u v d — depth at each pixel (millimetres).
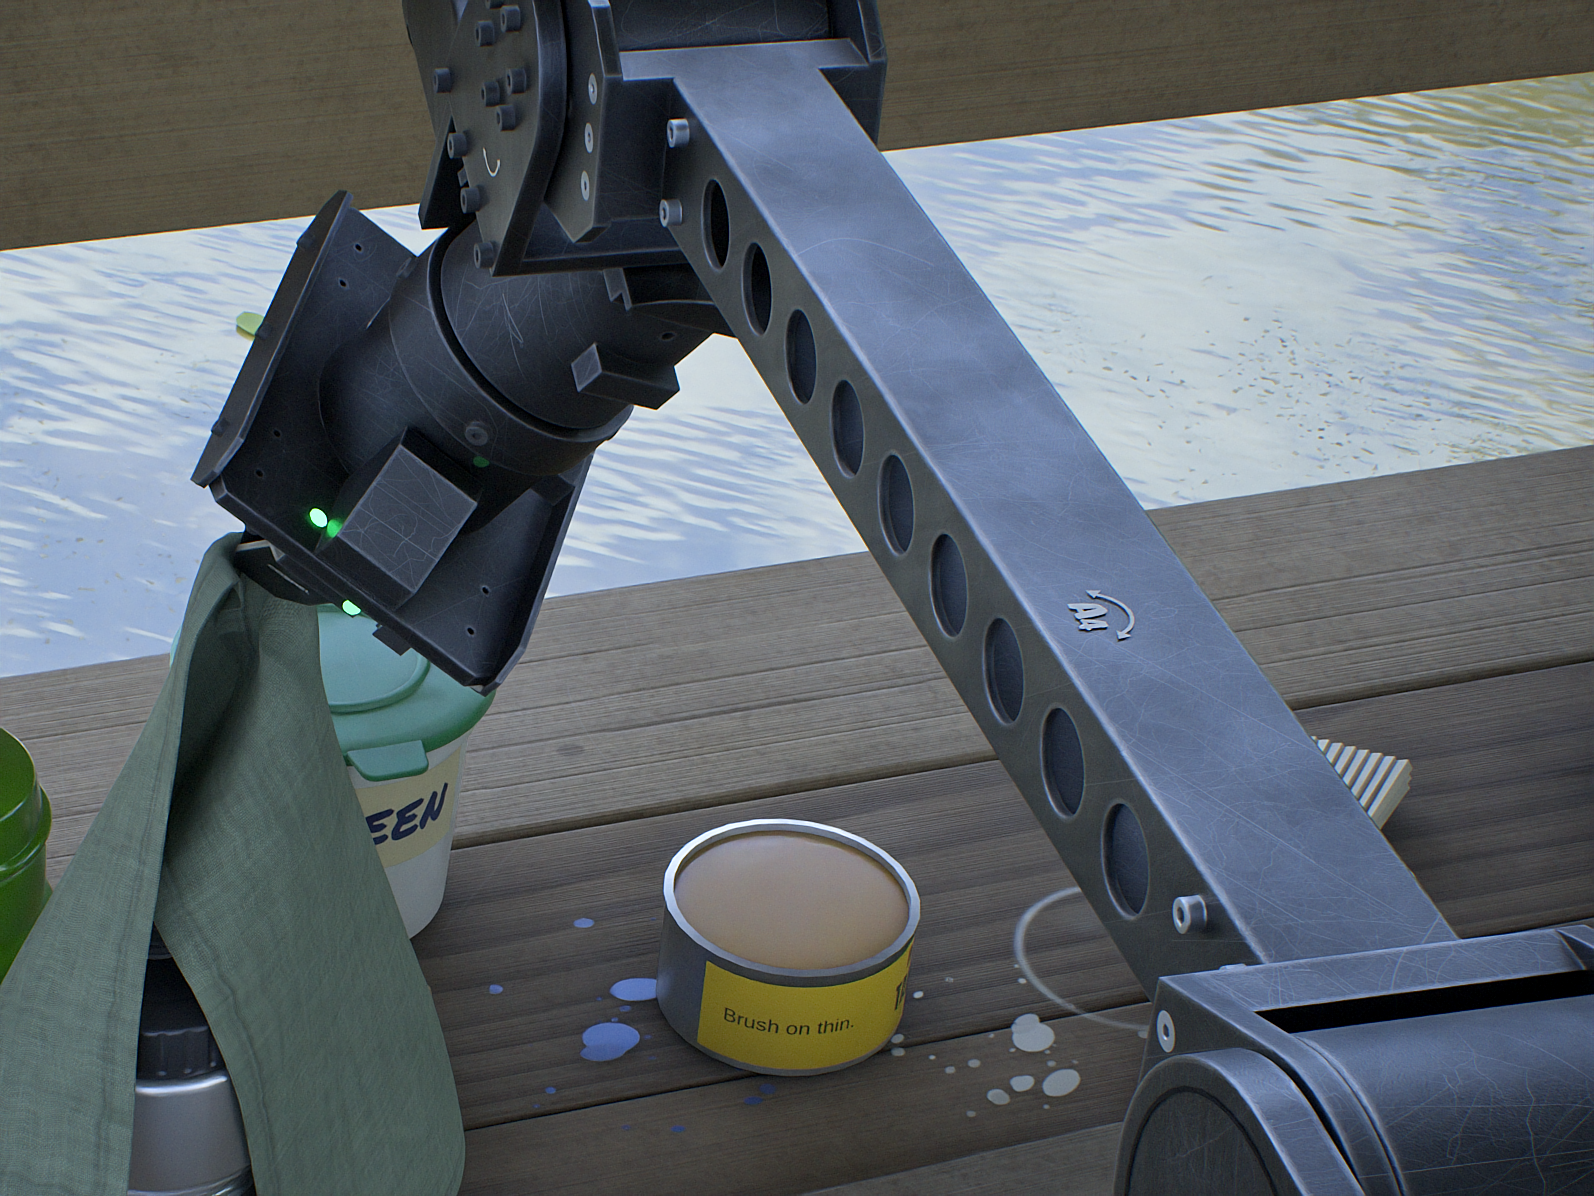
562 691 1492
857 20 820
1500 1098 524
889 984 1309
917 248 752
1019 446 693
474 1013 1335
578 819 1429
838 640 1531
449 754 1317
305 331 973
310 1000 1067
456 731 1298
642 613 1538
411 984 1143
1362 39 1466
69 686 1474
